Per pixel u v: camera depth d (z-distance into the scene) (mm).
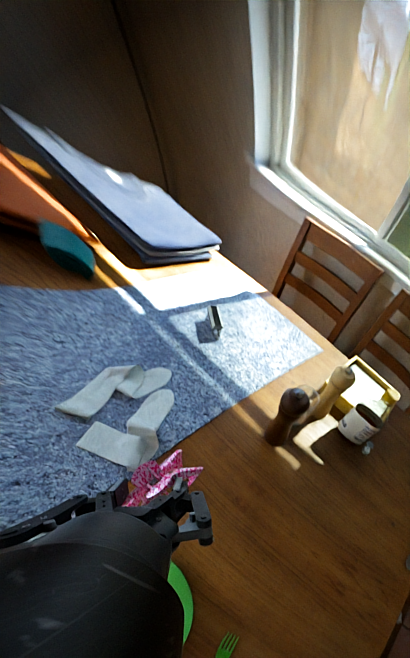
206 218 1046
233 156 812
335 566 450
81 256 430
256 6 640
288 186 830
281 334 666
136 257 554
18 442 293
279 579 395
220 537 383
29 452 293
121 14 801
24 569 63
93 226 535
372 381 713
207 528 172
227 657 302
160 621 78
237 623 333
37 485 283
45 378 340
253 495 441
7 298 372
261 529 421
